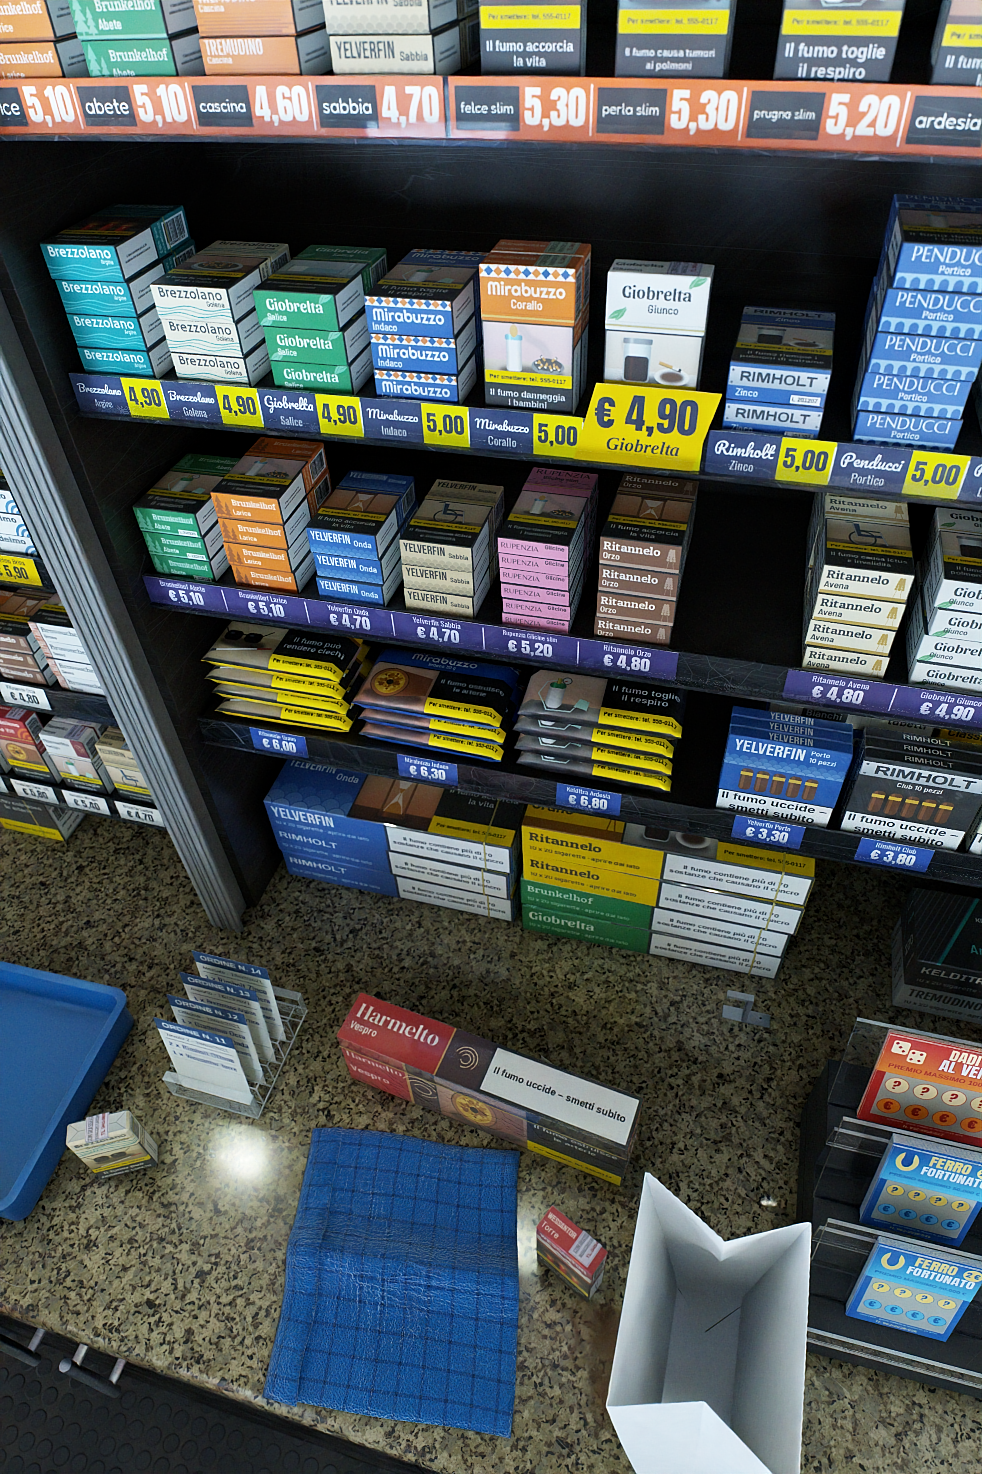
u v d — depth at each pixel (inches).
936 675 23.80
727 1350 28.33
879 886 40.66
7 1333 56.89
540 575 25.13
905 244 17.21
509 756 31.73
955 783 26.22
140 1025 37.07
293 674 30.97
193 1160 33.15
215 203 29.20
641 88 16.32
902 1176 26.77
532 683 29.97
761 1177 32.06
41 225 22.39
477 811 37.54
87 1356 49.05
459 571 25.79
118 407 24.44
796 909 33.72
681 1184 32.00
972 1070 26.77
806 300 26.55
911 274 17.54
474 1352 28.49
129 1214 31.86
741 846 33.54
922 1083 27.54
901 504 24.31
